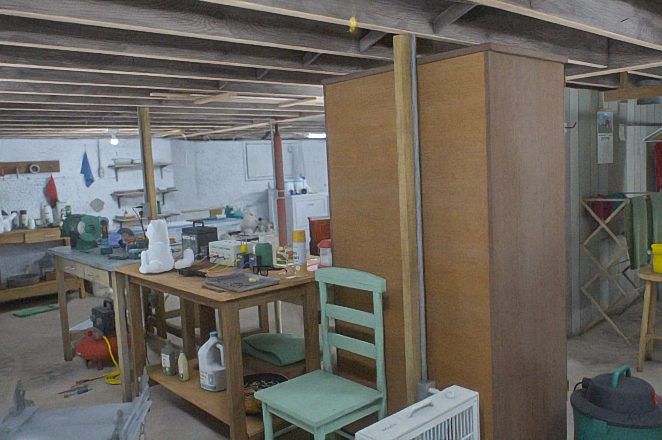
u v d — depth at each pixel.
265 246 2.863
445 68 2.122
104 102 3.739
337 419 2.144
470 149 2.075
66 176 6.753
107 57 2.553
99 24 1.760
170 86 3.184
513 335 2.159
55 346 4.642
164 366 3.241
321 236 4.854
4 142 6.303
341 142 2.594
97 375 3.918
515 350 2.173
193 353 3.642
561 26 2.831
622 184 4.721
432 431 1.924
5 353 4.522
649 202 4.164
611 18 2.276
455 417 2.116
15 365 4.217
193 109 4.608
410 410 1.870
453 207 2.158
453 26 2.250
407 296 2.206
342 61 2.953
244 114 4.932
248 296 2.446
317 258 3.608
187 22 1.933
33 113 4.183
